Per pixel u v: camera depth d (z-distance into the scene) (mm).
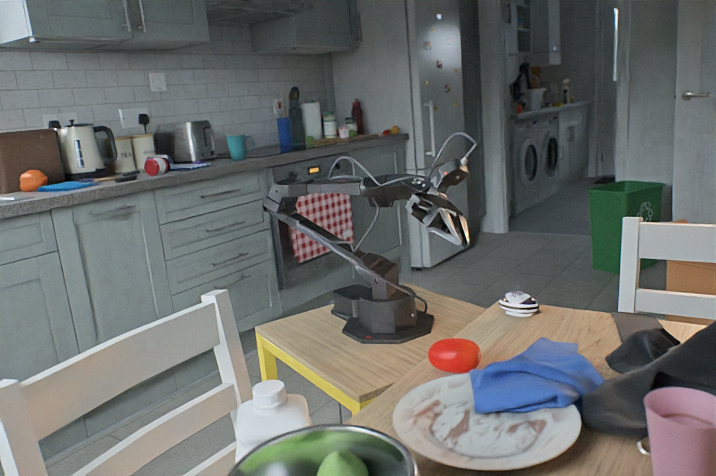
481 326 971
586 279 3485
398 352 1235
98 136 2680
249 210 2678
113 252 2155
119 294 2185
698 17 3209
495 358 851
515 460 586
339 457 524
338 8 3505
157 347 874
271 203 1362
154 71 2893
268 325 1454
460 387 744
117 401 2269
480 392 704
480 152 4639
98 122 2676
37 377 722
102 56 2672
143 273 2262
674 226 1187
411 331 1316
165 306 2343
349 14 3594
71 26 2218
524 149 5331
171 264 2354
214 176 2452
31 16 2100
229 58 3271
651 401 565
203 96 3143
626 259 1240
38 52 2446
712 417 551
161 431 868
